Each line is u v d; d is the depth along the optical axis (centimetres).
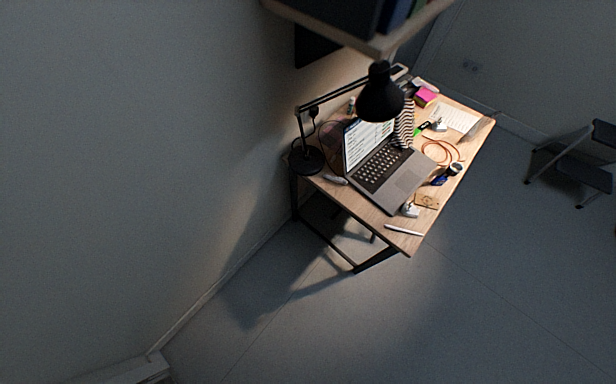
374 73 51.2
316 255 141.9
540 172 164.1
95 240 48.1
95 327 66.1
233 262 124.7
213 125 53.8
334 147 91.5
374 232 80.9
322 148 90.8
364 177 82.8
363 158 85.5
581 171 152.1
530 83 169.7
